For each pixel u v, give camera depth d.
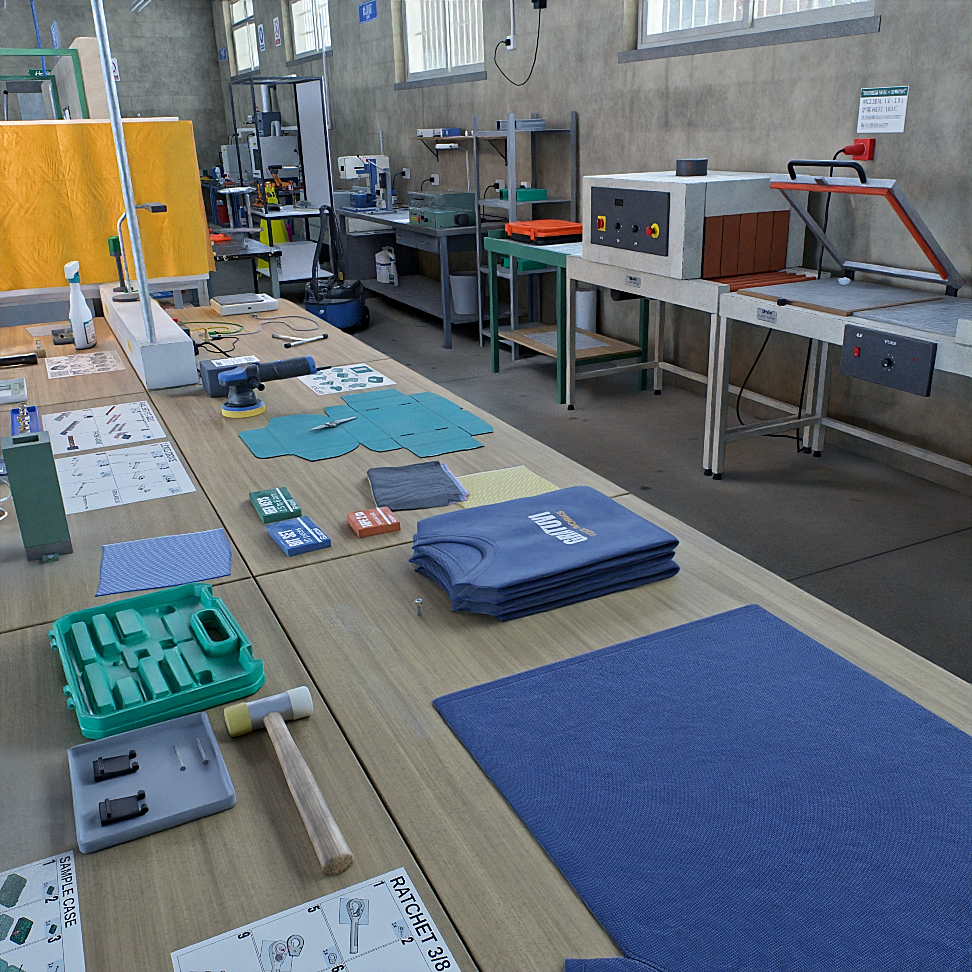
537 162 6.273
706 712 1.081
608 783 0.970
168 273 3.684
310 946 0.793
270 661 1.221
